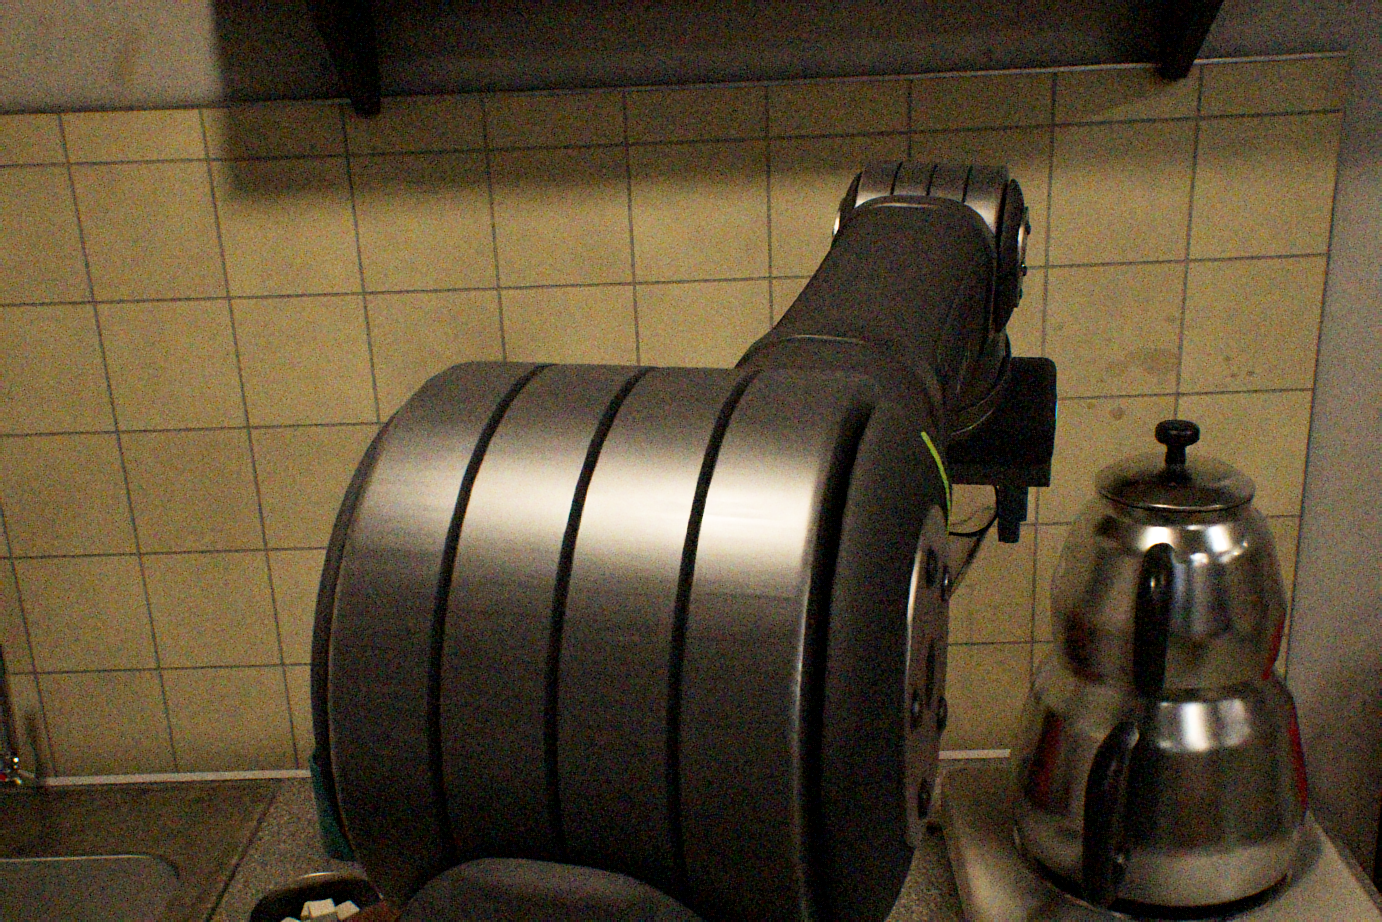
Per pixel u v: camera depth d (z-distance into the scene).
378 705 0.238
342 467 1.177
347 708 0.239
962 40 1.072
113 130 1.095
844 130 1.085
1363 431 1.162
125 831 1.195
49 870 1.171
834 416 0.241
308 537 1.197
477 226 1.113
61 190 1.110
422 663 0.235
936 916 1.049
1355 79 1.077
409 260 1.122
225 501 1.189
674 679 0.226
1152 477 0.895
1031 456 0.723
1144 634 0.828
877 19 1.068
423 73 1.086
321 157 1.098
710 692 0.223
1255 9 1.062
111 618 1.224
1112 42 1.071
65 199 1.112
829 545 0.233
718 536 0.229
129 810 1.225
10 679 1.244
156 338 1.146
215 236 1.119
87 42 1.084
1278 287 1.117
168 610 1.221
